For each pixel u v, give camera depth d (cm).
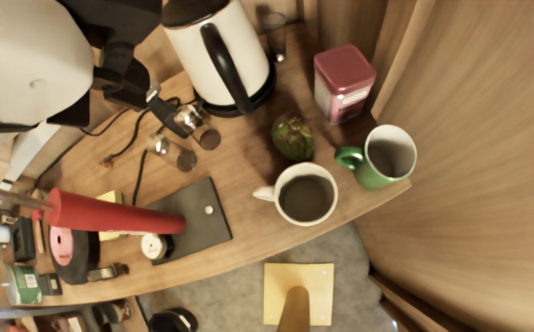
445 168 29.0
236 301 113.6
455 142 24.7
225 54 23.2
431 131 29.6
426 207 38.8
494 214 19.2
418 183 39.4
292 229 35.2
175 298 118.9
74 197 15.9
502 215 17.5
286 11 48.3
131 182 43.0
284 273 113.3
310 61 43.7
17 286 29.1
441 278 37.5
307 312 75.6
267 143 40.1
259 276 116.1
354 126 38.2
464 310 27.6
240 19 27.2
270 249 34.8
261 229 36.0
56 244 36.1
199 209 37.5
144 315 117.6
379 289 102.0
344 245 113.3
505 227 16.9
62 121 9.6
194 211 37.5
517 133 12.8
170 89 48.2
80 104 11.3
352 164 34.1
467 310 26.5
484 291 21.4
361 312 99.9
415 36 21.9
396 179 25.4
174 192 39.3
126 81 9.1
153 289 35.7
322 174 29.0
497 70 12.8
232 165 40.0
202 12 22.8
